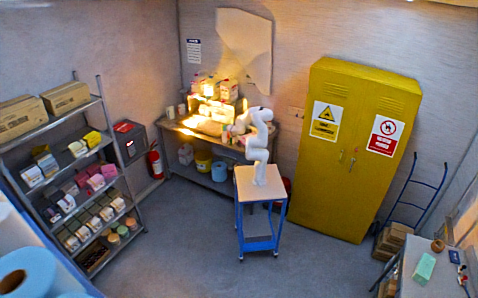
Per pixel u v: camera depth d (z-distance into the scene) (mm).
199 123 2901
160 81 2816
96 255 2144
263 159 1923
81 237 1856
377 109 1774
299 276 2290
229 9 2320
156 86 2785
